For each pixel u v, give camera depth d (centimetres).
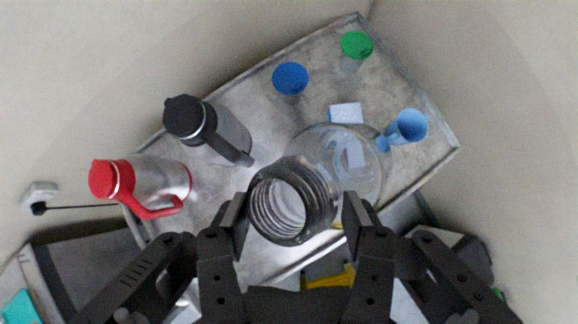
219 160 42.4
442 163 48.1
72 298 52.9
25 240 57.6
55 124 35.7
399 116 46.5
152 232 52.5
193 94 62.2
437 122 51.6
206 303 5.3
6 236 46.1
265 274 50.3
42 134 34.6
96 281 67.6
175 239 8.7
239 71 66.1
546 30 23.5
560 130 29.8
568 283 32.9
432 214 120.0
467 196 79.9
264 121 55.5
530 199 46.1
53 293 47.2
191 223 53.4
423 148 51.2
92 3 23.4
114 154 60.7
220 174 54.5
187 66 50.5
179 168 50.6
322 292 6.4
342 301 5.9
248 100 56.6
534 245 48.2
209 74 58.7
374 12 72.1
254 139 55.0
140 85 45.6
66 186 54.9
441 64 59.3
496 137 52.1
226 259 7.1
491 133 53.5
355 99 54.4
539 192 41.8
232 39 51.5
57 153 42.2
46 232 66.0
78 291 57.1
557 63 24.5
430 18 52.0
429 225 127.8
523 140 42.4
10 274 46.3
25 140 31.7
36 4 16.9
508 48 34.8
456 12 42.8
